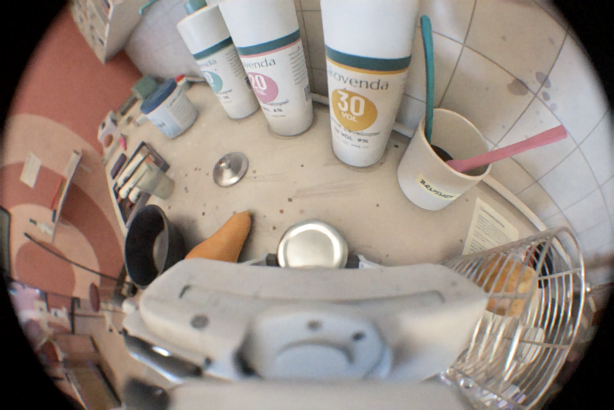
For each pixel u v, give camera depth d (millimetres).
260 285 94
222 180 276
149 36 306
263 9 108
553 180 101
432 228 213
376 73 119
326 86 289
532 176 137
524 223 178
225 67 226
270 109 244
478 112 155
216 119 354
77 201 582
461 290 70
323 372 57
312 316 56
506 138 145
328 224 158
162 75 574
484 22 58
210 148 319
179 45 329
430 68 105
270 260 153
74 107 339
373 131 187
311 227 159
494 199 208
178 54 375
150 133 405
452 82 151
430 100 132
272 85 201
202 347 50
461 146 188
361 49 103
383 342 59
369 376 58
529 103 82
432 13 91
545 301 101
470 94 145
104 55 232
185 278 88
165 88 263
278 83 199
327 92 301
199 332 52
